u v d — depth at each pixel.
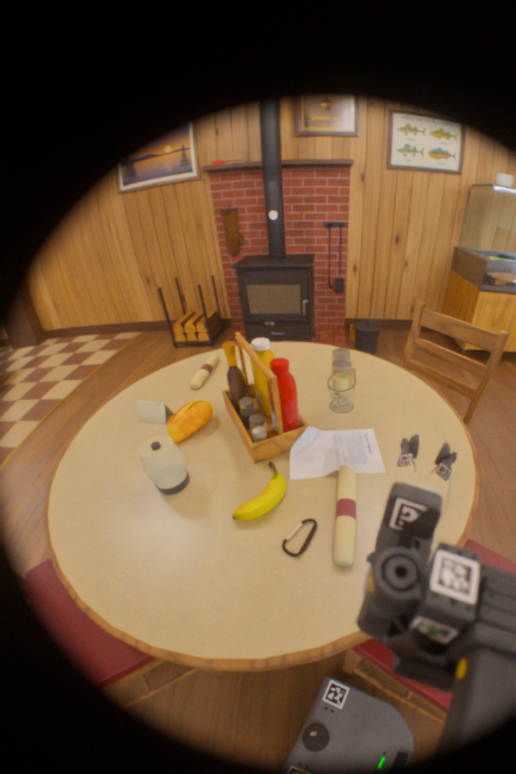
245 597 0.439
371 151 2.191
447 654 0.210
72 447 0.688
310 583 0.457
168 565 0.473
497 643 0.165
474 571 0.202
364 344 2.622
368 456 0.671
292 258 2.432
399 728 0.702
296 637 0.397
